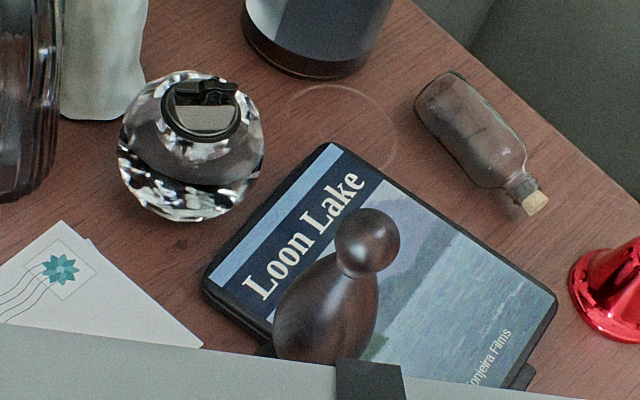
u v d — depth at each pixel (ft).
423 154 2.419
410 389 0.416
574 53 4.803
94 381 0.386
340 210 2.216
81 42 2.105
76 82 2.181
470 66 2.598
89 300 2.024
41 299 2.001
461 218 2.349
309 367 0.422
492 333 2.147
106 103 2.211
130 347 0.416
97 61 2.124
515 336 2.156
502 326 2.161
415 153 2.415
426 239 2.229
